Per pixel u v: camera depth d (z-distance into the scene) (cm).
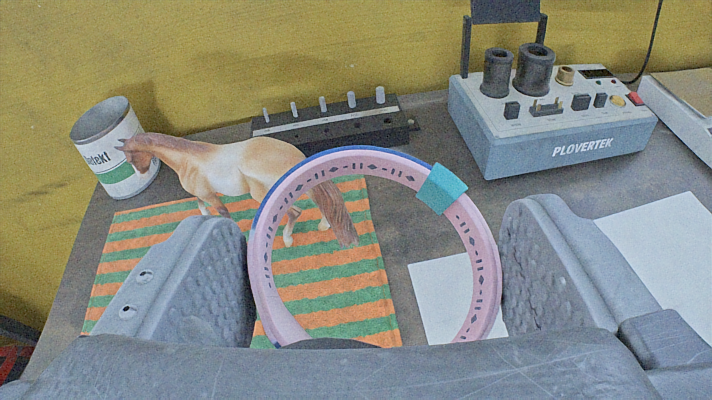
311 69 54.7
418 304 34.2
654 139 46.4
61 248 74.5
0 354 88.0
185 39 47.3
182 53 48.8
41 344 32.7
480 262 10.2
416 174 10.4
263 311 8.6
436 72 58.1
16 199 61.1
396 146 49.7
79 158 57.6
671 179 40.7
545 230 6.8
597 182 42.0
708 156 40.8
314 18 48.9
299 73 54.8
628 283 5.1
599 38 55.9
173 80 51.5
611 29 54.6
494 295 9.2
